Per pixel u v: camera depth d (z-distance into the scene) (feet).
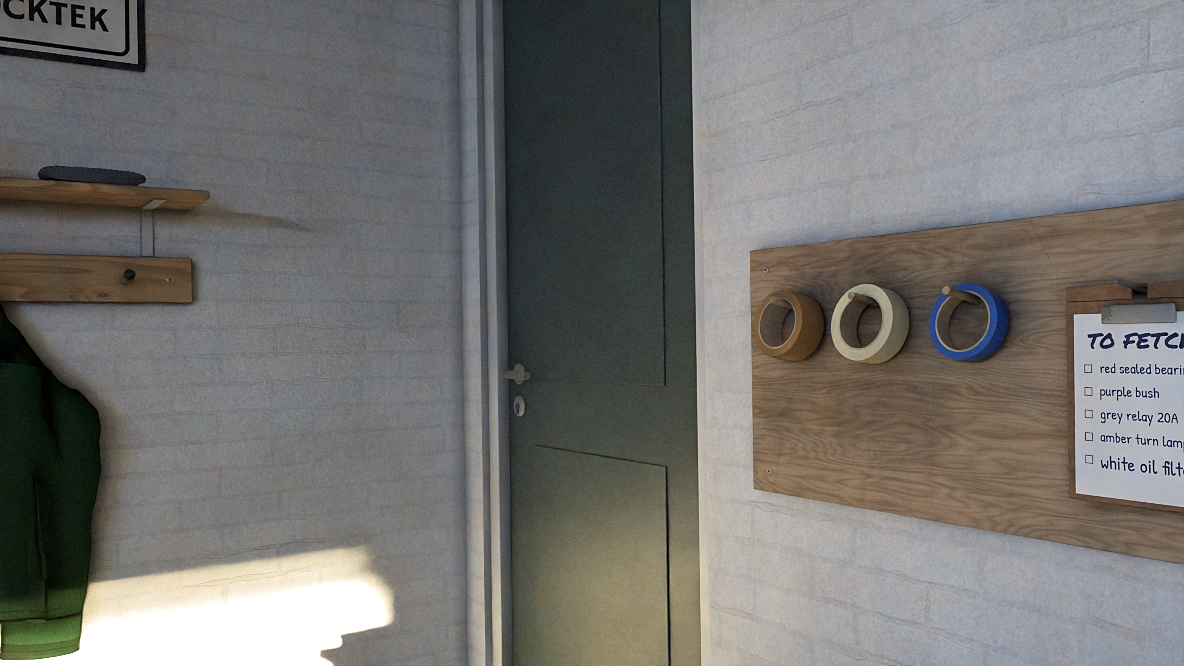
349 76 7.924
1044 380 3.930
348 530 7.875
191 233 7.240
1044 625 4.007
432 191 8.316
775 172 5.271
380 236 8.054
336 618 7.812
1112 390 3.636
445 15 8.403
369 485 7.977
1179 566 3.566
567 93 7.289
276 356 7.574
